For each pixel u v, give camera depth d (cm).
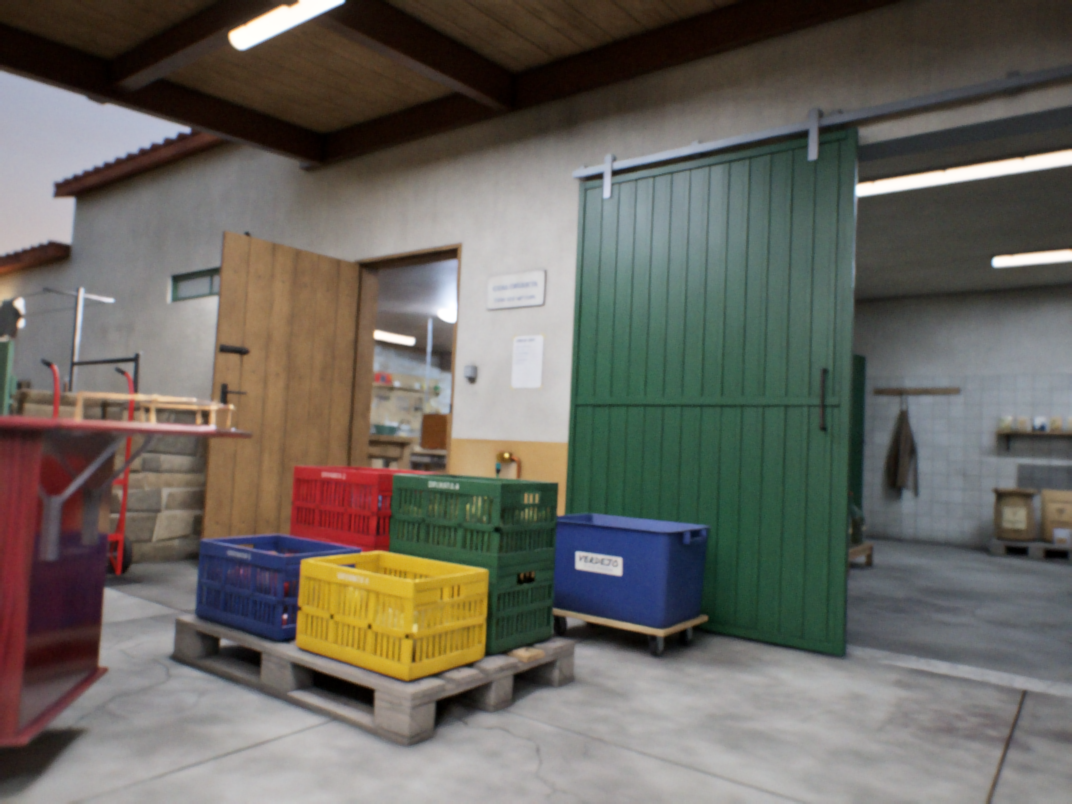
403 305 826.9
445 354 1227.3
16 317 560.0
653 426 375.3
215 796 169.1
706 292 363.7
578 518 356.5
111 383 729.4
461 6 370.0
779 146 346.4
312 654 234.8
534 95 435.9
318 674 260.6
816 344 331.3
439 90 470.0
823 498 324.6
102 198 769.7
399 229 504.7
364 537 280.4
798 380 334.8
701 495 357.8
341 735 207.6
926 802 183.2
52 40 404.9
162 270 687.3
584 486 396.4
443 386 1238.7
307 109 500.7
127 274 726.3
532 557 257.9
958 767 205.8
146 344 694.8
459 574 227.4
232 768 183.8
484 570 237.0
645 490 375.3
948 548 777.2
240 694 236.7
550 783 183.8
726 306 357.2
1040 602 476.6
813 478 328.0
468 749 202.1
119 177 736.2
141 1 365.4
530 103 440.5
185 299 665.9
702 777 191.5
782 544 333.8
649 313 381.2
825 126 336.8
